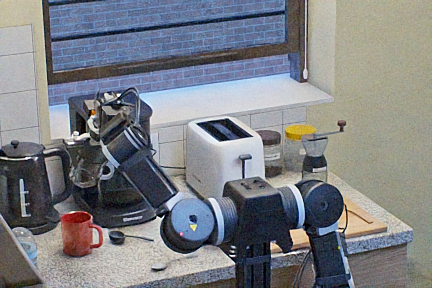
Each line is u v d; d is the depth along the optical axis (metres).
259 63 11.724
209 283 3.054
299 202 2.659
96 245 3.084
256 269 2.687
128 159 2.608
